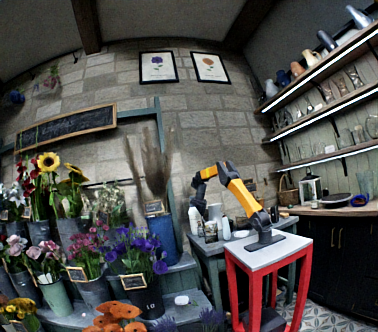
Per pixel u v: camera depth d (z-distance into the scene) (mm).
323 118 887
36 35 652
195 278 970
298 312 473
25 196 703
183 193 1322
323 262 769
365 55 328
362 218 500
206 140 1415
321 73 721
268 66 1387
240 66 1646
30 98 1050
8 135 951
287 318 757
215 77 1516
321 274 764
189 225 1302
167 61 1420
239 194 750
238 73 1620
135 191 1240
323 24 513
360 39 242
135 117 1304
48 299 519
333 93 762
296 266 1043
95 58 1267
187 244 1281
